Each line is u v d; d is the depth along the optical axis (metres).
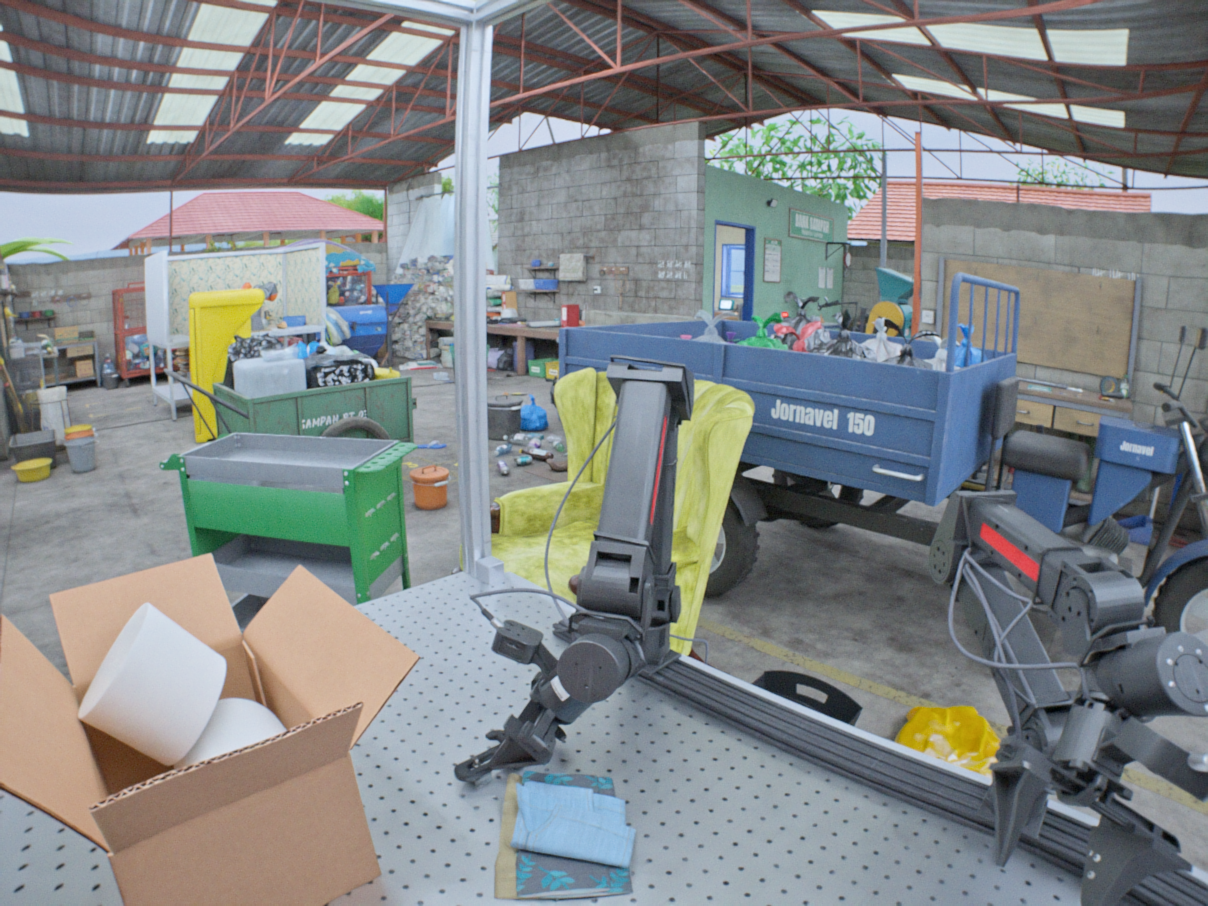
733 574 2.660
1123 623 0.444
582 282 8.968
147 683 0.478
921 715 1.821
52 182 7.796
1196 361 3.219
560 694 0.683
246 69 6.566
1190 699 0.369
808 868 0.555
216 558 2.158
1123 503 1.983
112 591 0.595
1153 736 0.352
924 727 1.750
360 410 3.829
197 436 5.204
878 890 0.515
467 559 1.226
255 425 3.362
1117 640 0.432
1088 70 4.673
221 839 0.412
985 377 2.299
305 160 9.944
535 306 9.695
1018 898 0.481
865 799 0.646
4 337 5.485
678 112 10.790
